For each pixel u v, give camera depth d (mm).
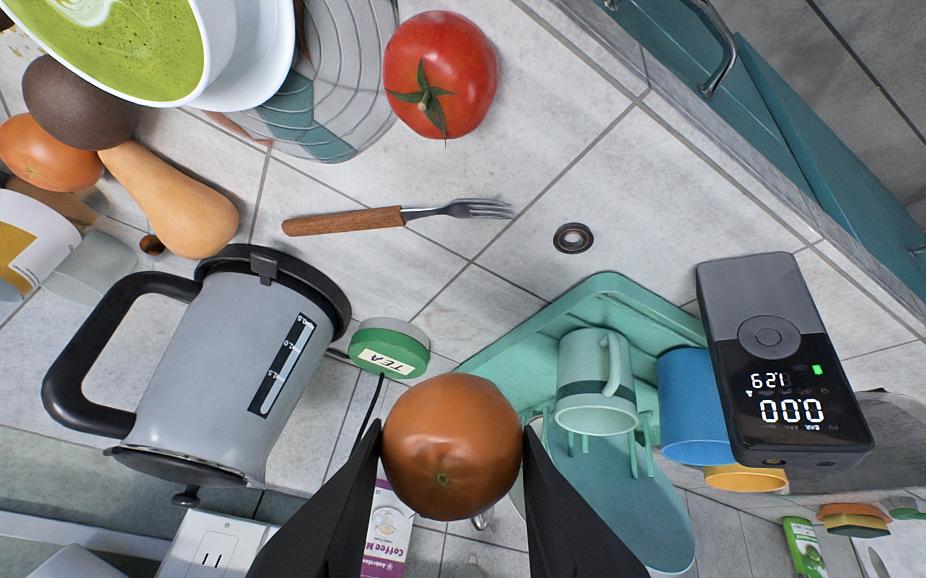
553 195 323
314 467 554
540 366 540
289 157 332
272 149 328
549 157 296
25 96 258
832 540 971
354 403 621
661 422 424
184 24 193
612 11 334
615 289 362
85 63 218
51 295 488
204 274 464
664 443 407
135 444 339
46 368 457
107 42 206
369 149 314
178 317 548
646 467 605
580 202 324
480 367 569
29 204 346
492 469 158
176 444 340
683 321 392
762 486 472
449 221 363
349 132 301
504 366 556
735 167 281
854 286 352
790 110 687
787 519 979
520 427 177
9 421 424
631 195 312
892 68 885
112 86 226
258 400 385
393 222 358
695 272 368
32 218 345
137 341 512
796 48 882
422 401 168
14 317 462
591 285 376
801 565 923
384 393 653
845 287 355
